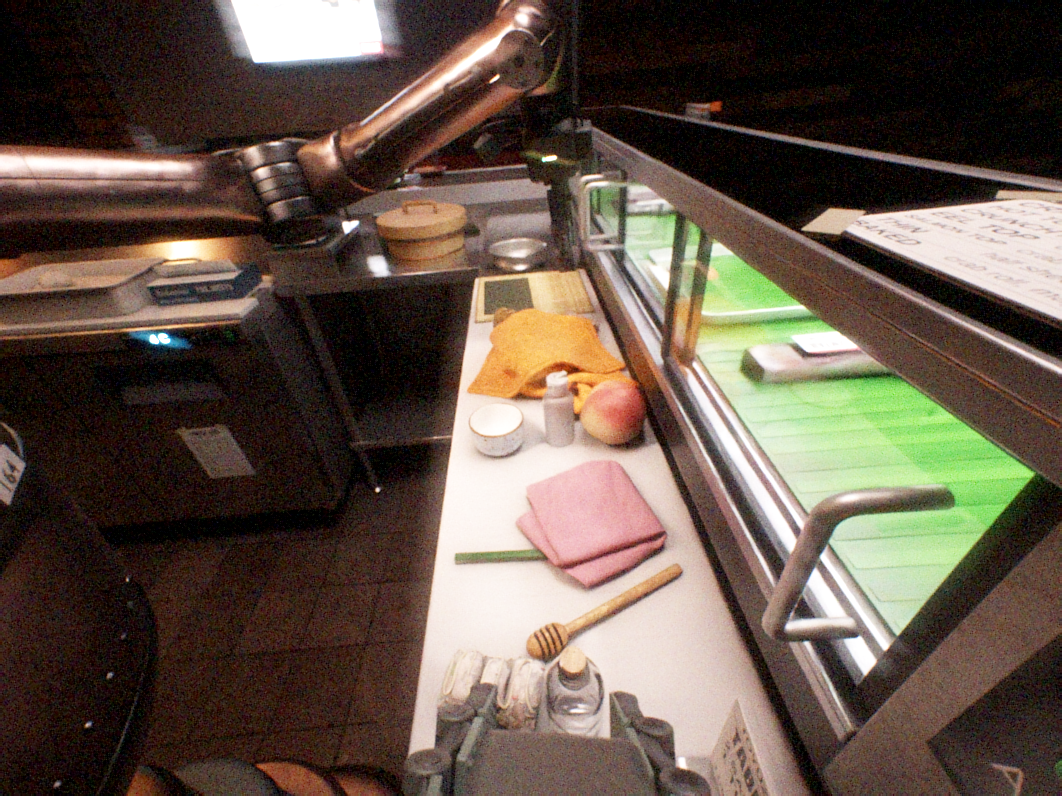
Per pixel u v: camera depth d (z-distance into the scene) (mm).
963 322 151
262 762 748
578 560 411
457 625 392
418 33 4653
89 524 354
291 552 1650
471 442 593
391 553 1616
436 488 1863
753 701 331
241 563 1626
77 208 403
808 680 259
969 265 187
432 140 481
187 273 1250
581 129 535
